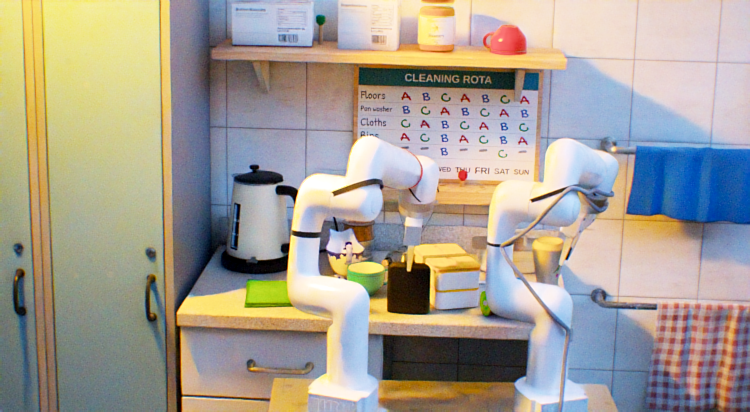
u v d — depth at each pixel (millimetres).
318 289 2659
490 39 3295
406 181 2734
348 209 2620
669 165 3262
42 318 3053
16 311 3010
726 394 3384
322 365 2977
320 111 3367
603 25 3268
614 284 3427
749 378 3375
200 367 2998
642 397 3497
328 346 2677
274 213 3219
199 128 3245
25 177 2973
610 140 3329
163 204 2971
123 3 2863
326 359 2973
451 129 3342
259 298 3026
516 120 3325
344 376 2664
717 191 3263
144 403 3088
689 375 3385
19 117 2940
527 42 3291
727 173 3250
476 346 3493
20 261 3022
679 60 3277
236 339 2976
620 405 3507
